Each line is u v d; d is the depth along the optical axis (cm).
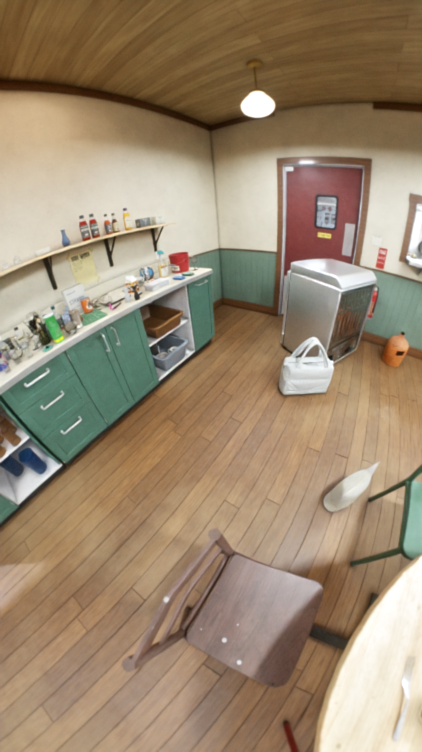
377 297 193.1
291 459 134.3
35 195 97.8
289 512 106.1
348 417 153.9
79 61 48.7
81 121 91.2
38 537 92.9
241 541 96.6
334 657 38.6
